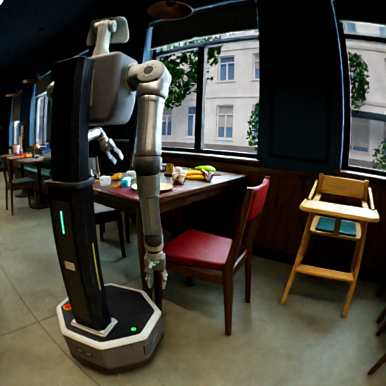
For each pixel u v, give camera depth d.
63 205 0.757
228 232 2.393
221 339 1.207
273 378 0.889
